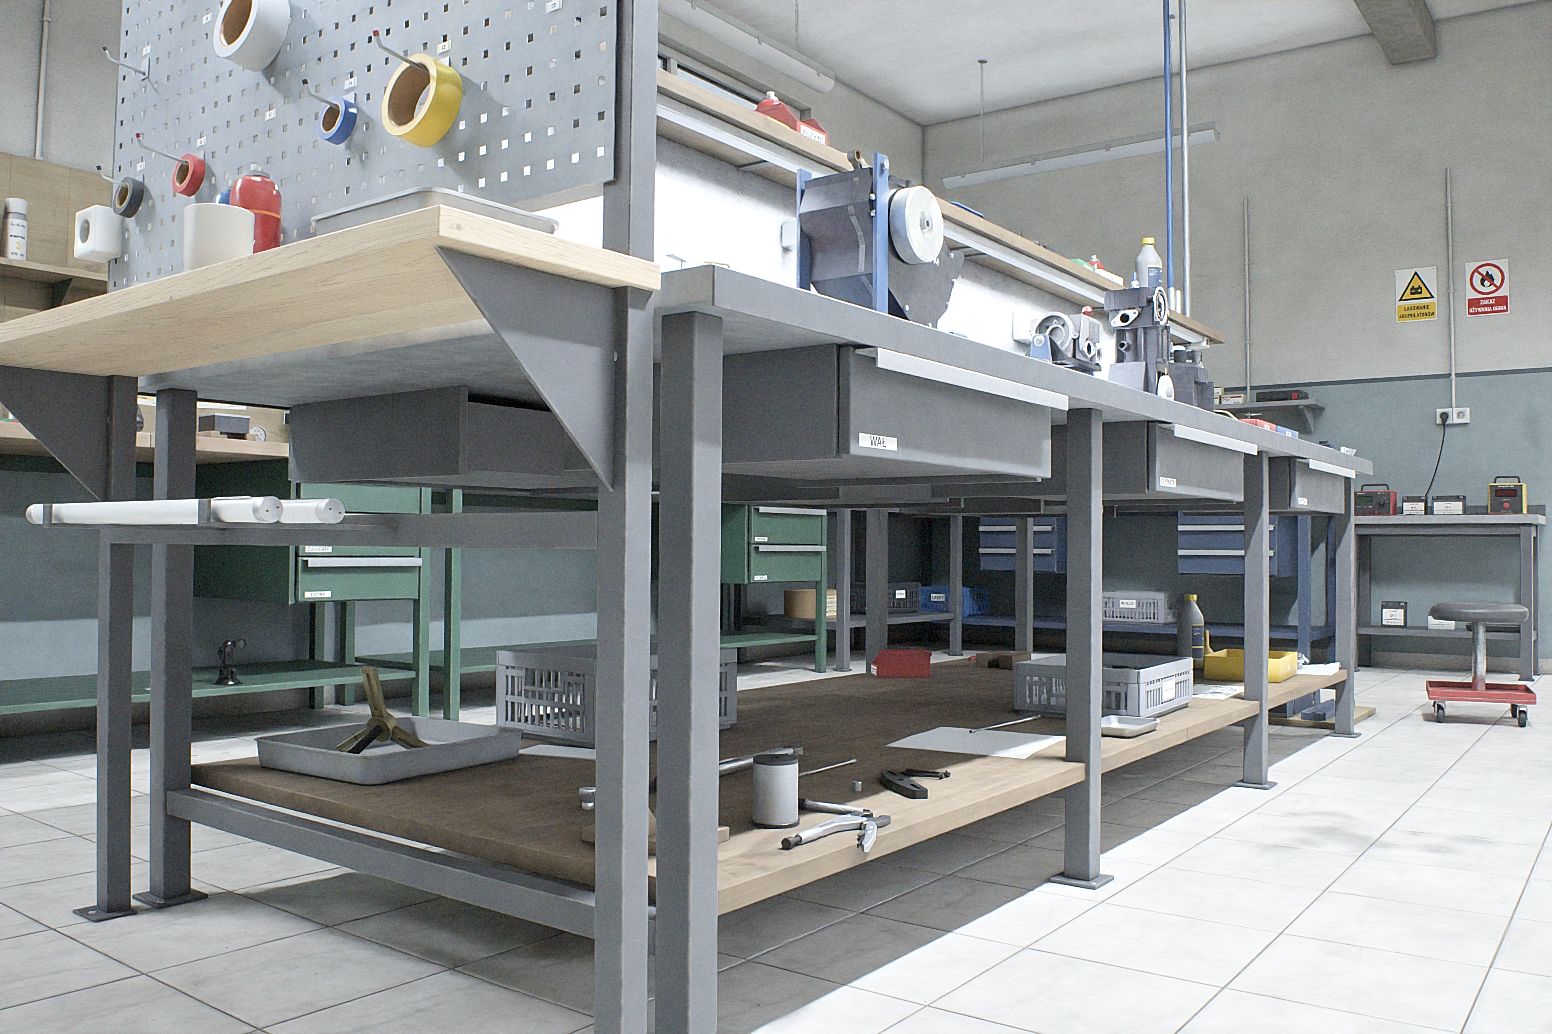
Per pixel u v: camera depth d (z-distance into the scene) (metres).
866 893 2.150
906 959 1.801
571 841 1.597
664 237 2.186
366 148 1.549
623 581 1.265
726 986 1.684
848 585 6.052
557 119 1.337
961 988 1.680
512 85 1.384
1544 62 6.001
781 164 2.271
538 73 1.358
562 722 2.539
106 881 1.935
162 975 1.673
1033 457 1.964
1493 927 1.923
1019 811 2.832
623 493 1.268
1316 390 6.648
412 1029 1.511
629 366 1.273
